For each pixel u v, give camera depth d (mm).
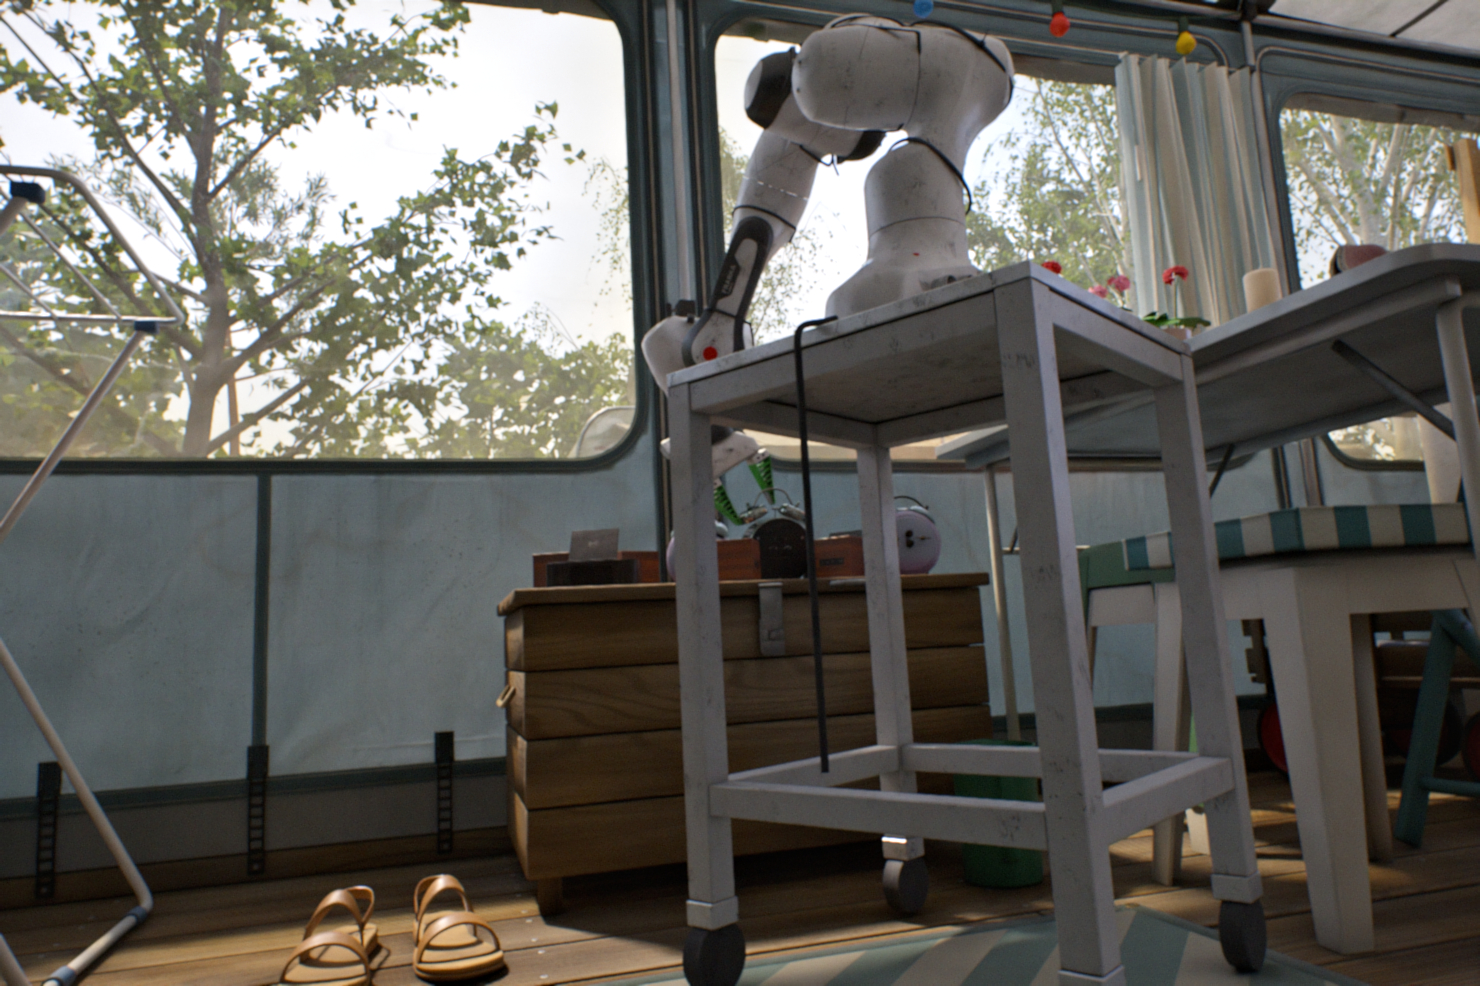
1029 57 2425
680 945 1179
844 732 1485
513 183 15234
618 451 1952
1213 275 2381
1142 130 2383
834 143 1438
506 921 1327
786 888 1420
